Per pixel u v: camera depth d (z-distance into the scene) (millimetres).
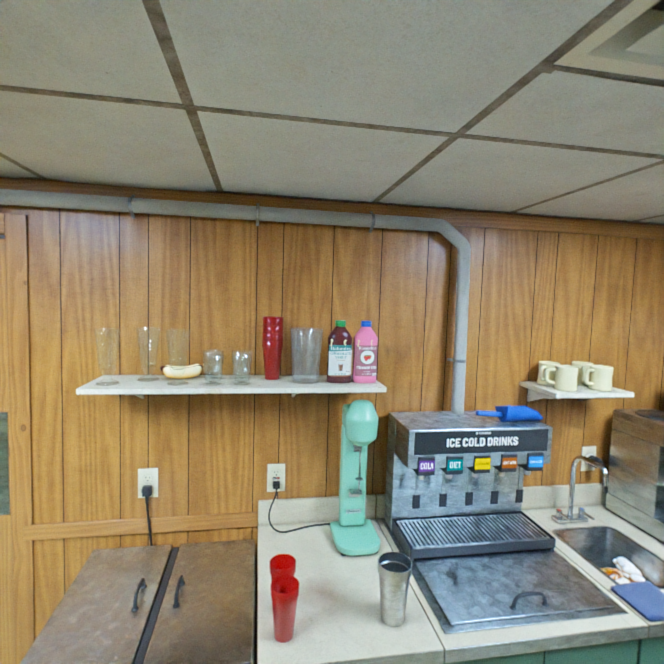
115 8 590
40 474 1589
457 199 1612
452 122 930
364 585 1383
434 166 1234
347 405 1651
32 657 1105
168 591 1366
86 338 1581
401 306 1781
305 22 603
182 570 1472
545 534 1624
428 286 1794
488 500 1771
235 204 1624
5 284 1558
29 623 1609
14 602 1595
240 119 949
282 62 709
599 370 1741
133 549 1583
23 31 648
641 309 1982
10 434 1549
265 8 577
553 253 1883
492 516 1754
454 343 1761
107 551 1566
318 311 1722
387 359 1788
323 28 615
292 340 1713
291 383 1547
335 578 1413
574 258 1902
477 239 1816
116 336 1598
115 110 921
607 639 1227
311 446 1759
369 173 1312
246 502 1730
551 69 708
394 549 1588
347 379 1582
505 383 1890
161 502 1672
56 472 1598
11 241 1503
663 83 741
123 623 1228
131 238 1581
